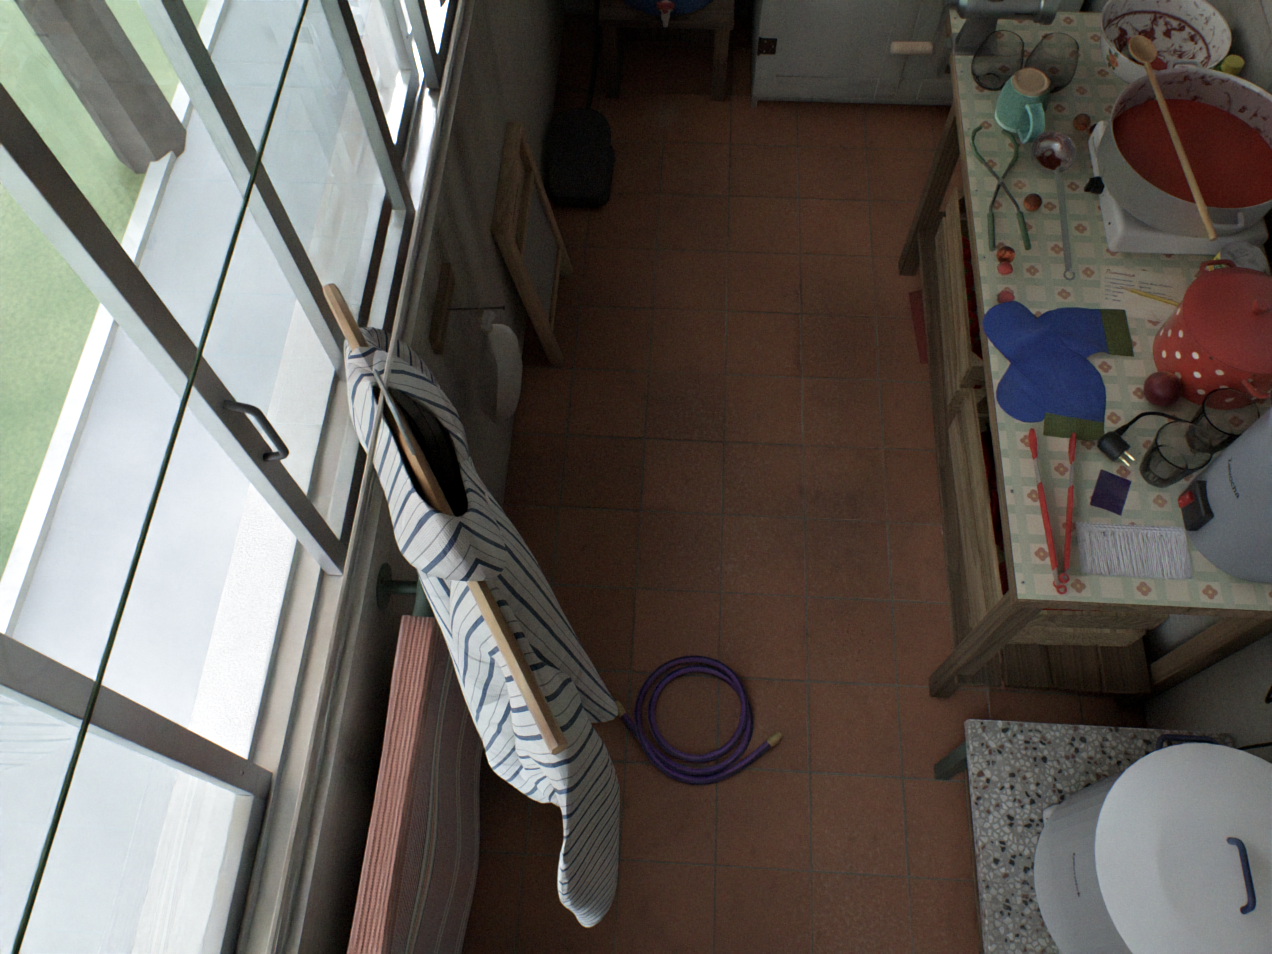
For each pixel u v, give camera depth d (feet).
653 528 8.170
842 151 9.919
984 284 5.990
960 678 6.922
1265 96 5.871
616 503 8.276
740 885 6.964
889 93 9.857
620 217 9.609
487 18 6.874
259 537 4.825
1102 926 4.790
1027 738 6.215
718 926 6.852
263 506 4.898
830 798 7.208
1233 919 4.547
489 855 7.086
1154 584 5.138
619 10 9.463
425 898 4.560
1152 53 6.002
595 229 9.551
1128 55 6.790
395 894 4.221
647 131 10.091
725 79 9.990
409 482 2.274
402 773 4.409
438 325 5.685
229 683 4.511
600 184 9.509
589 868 3.002
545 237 8.523
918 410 8.604
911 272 9.183
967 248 8.282
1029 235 6.145
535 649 3.088
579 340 8.995
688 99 10.274
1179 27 6.716
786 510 8.216
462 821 5.356
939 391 7.937
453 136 6.044
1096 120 6.550
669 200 9.690
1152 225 5.788
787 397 8.689
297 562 4.719
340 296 2.698
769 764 7.322
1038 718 7.428
